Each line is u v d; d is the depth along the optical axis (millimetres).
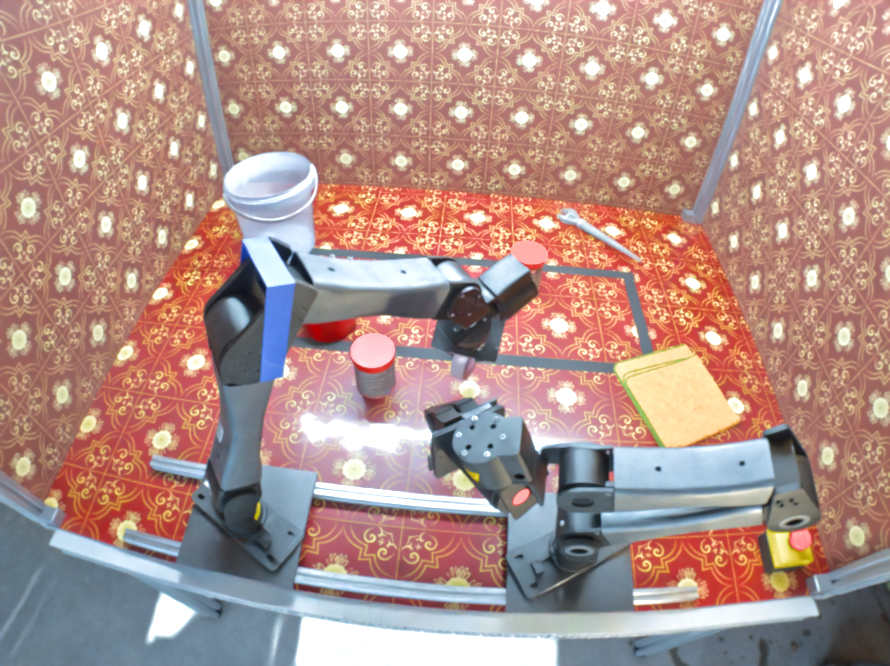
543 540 684
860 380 658
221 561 643
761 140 991
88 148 753
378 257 1158
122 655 1163
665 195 1305
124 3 752
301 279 466
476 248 1194
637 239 1254
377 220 1259
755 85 995
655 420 863
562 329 1023
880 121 617
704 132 1149
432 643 1296
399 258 1158
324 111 1209
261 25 1037
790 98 858
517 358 966
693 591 637
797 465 461
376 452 815
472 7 993
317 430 838
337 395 891
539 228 1263
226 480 556
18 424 635
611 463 525
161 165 1014
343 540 708
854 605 1306
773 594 635
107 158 815
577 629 624
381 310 516
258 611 1322
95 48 708
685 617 626
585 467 495
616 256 1199
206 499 698
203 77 1109
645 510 484
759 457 439
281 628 1294
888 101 601
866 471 616
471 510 732
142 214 969
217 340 436
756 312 1018
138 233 963
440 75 1123
